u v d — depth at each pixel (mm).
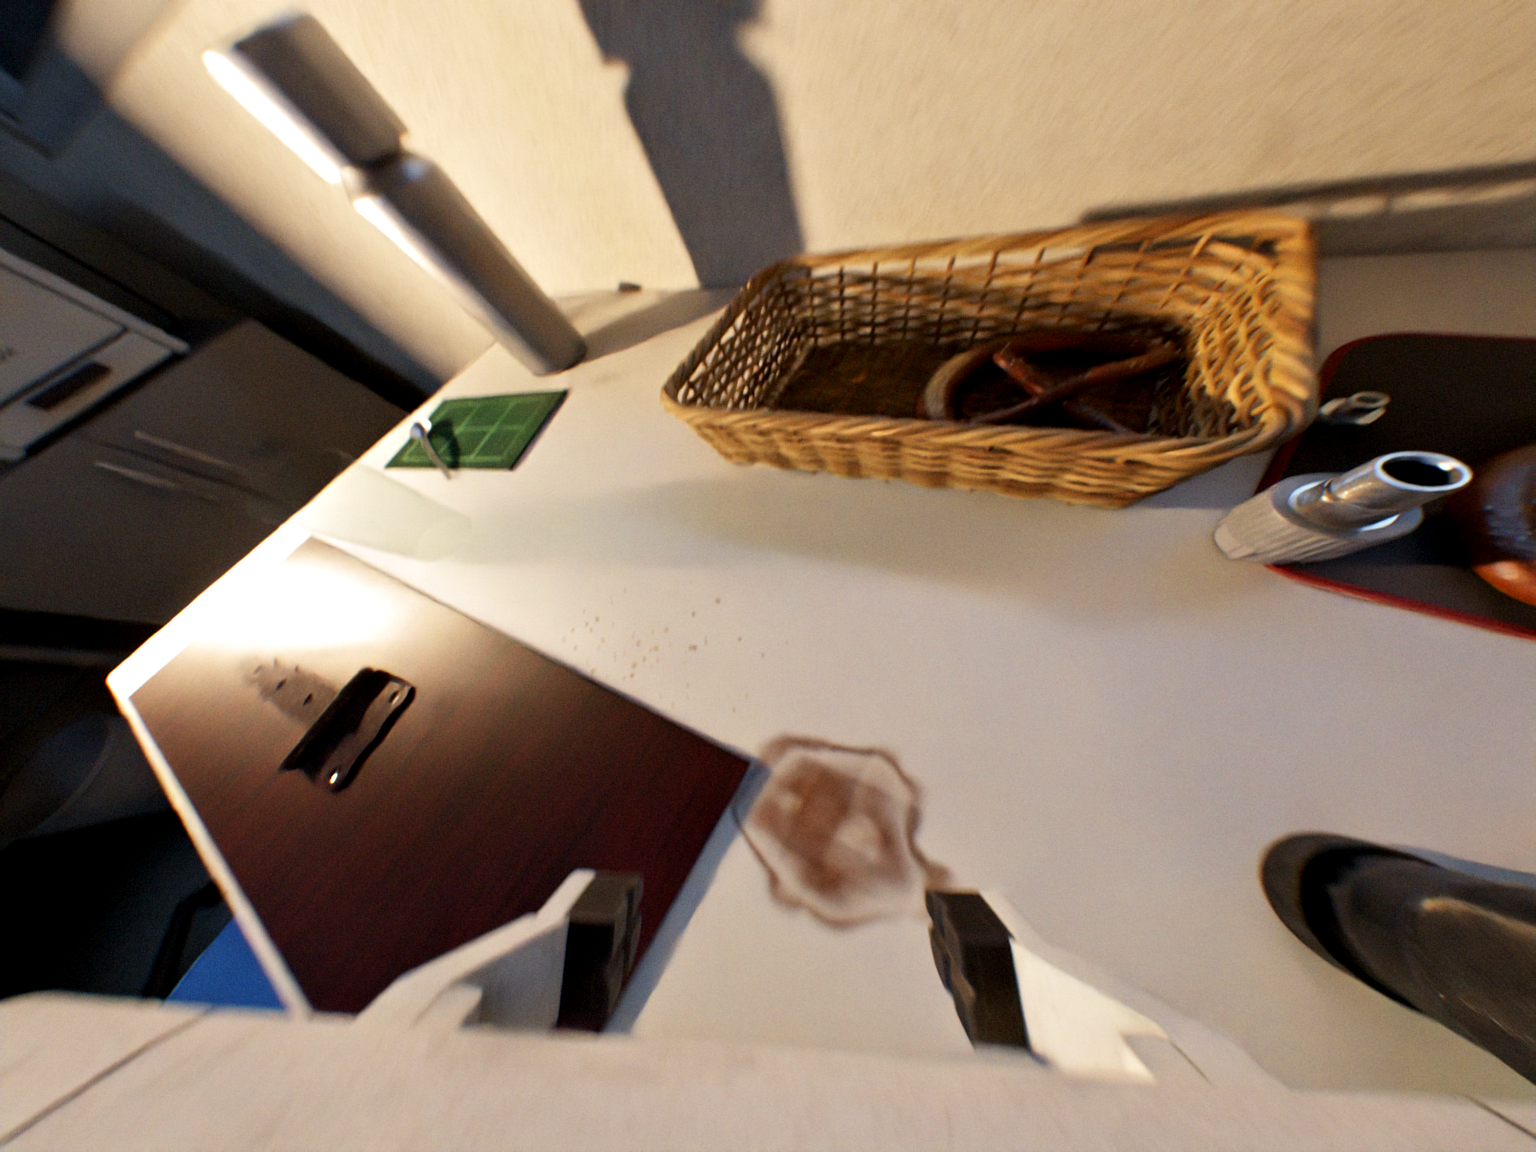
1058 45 226
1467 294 224
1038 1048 64
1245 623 176
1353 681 158
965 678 193
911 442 197
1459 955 91
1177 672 173
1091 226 221
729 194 366
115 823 1205
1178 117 235
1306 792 146
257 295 993
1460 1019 91
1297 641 168
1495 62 187
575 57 312
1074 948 142
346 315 914
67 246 936
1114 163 261
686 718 219
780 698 211
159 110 525
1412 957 99
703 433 260
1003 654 194
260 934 220
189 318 1102
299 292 890
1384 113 210
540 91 343
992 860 159
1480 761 139
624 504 317
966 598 212
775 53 270
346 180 294
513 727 241
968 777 174
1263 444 140
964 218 318
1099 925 143
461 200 321
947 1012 142
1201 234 208
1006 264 251
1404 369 210
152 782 932
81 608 866
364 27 346
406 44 346
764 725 207
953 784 174
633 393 393
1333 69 203
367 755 258
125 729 934
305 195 578
